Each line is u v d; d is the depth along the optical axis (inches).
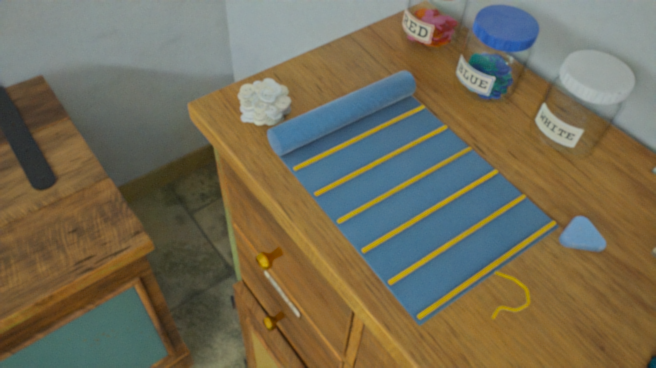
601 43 21.91
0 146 35.08
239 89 22.33
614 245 18.32
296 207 18.58
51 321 30.97
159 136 55.53
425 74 23.67
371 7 32.83
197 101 21.72
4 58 40.09
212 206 58.82
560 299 16.86
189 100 54.91
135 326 36.79
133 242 30.86
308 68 23.47
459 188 19.41
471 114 22.17
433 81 23.40
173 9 46.67
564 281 17.29
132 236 31.11
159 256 54.42
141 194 58.85
